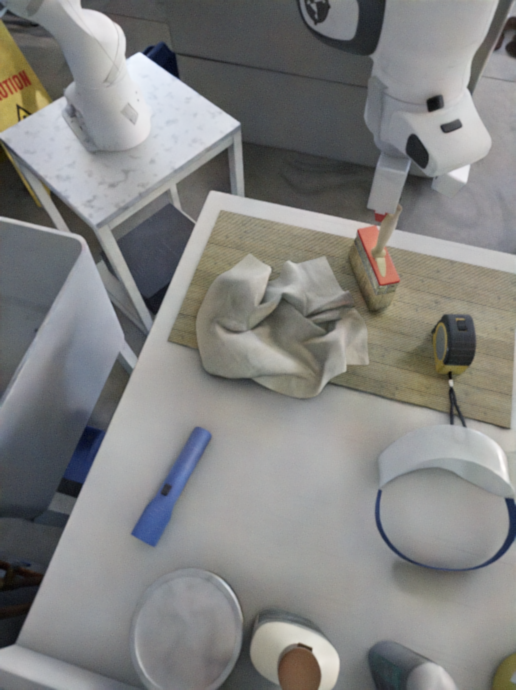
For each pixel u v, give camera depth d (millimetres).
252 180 2016
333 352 624
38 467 847
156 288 1403
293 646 353
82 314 853
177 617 478
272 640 386
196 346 676
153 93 1116
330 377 611
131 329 1703
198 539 566
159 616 478
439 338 649
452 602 536
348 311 696
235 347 635
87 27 812
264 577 548
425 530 569
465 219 1918
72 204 969
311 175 2027
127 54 2395
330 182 2009
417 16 355
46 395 803
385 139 453
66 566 554
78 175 1002
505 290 715
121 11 2558
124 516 578
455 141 416
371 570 550
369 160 2016
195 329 688
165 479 576
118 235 1890
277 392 647
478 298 709
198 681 454
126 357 1167
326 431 623
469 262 741
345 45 406
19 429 746
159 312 704
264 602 537
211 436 607
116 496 588
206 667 459
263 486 593
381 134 452
